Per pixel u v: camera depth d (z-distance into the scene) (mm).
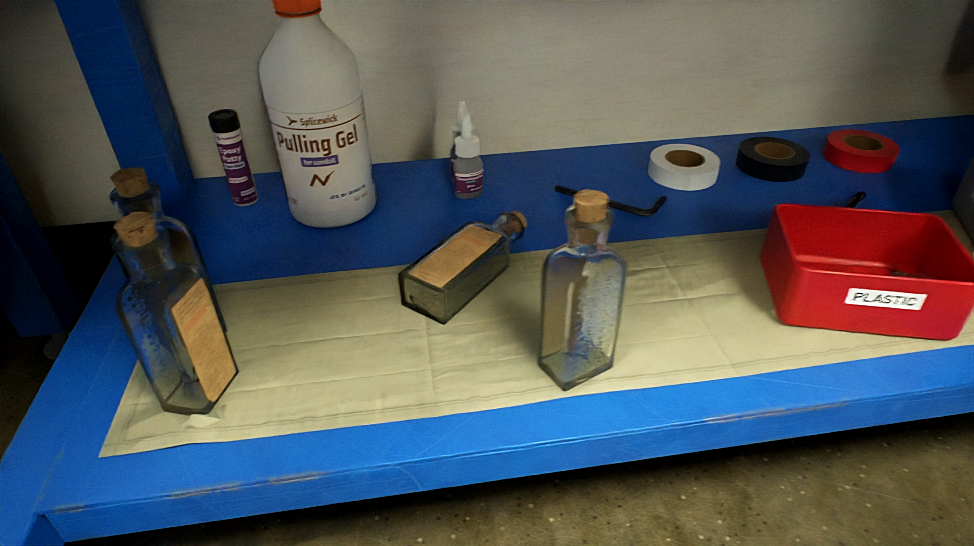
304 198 584
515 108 793
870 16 795
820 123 876
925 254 517
